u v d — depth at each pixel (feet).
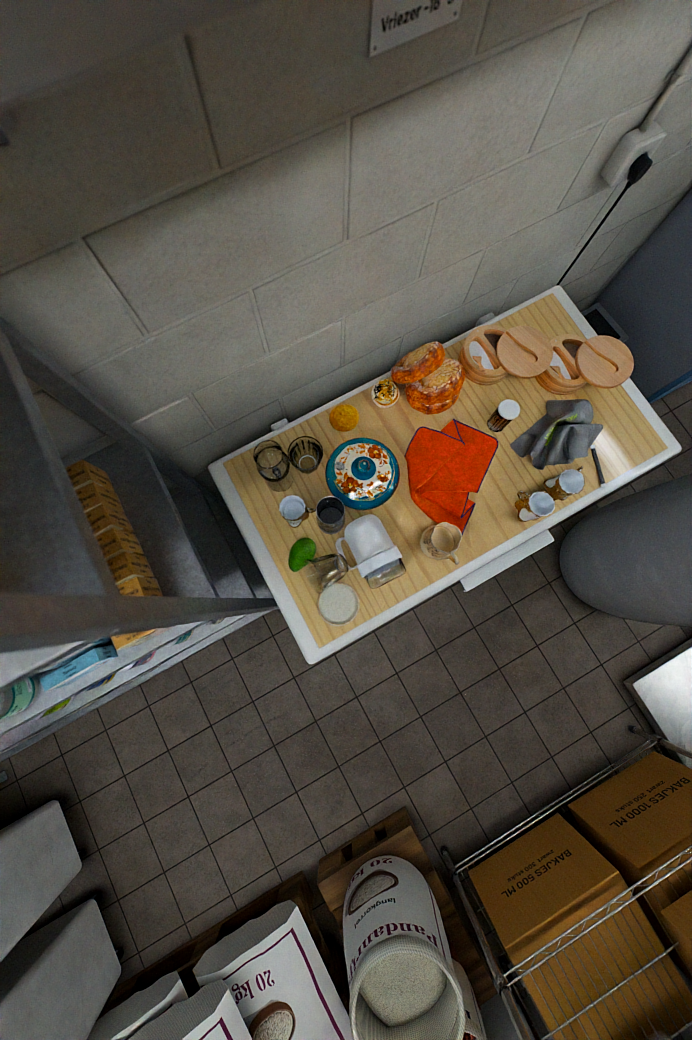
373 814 5.392
